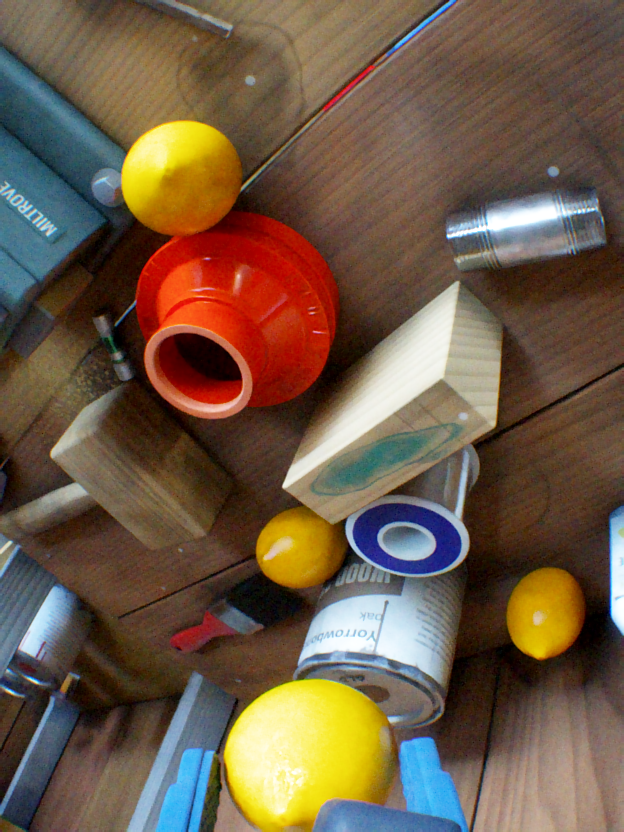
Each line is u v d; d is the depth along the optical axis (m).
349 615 0.440
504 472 0.434
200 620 0.681
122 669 0.986
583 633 0.516
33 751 1.129
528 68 0.264
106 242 0.372
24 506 0.595
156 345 0.334
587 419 0.387
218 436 0.483
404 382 0.317
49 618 0.803
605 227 0.306
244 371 0.331
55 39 0.305
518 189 0.308
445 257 0.345
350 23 0.272
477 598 0.533
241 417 0.464
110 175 0.339
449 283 0.355
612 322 0.340
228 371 0.421
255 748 0.187
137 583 0.665
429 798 0.163
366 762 0.186
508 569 0.498
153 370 0.346
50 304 0.329
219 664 0.745
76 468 0.460
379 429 0.317
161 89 0.317
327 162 0.326
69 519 0.566
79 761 1.089
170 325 0.324
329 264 0.367
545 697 0.498
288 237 0.349
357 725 0.195
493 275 0.344
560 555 0.473
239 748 0.192
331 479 0.347
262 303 0.341
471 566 0.507
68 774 1.082
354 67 0.287
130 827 0.682
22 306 0.299
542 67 0.262
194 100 0.318
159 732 0.951
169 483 0.452
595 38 0.244
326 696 0.205
